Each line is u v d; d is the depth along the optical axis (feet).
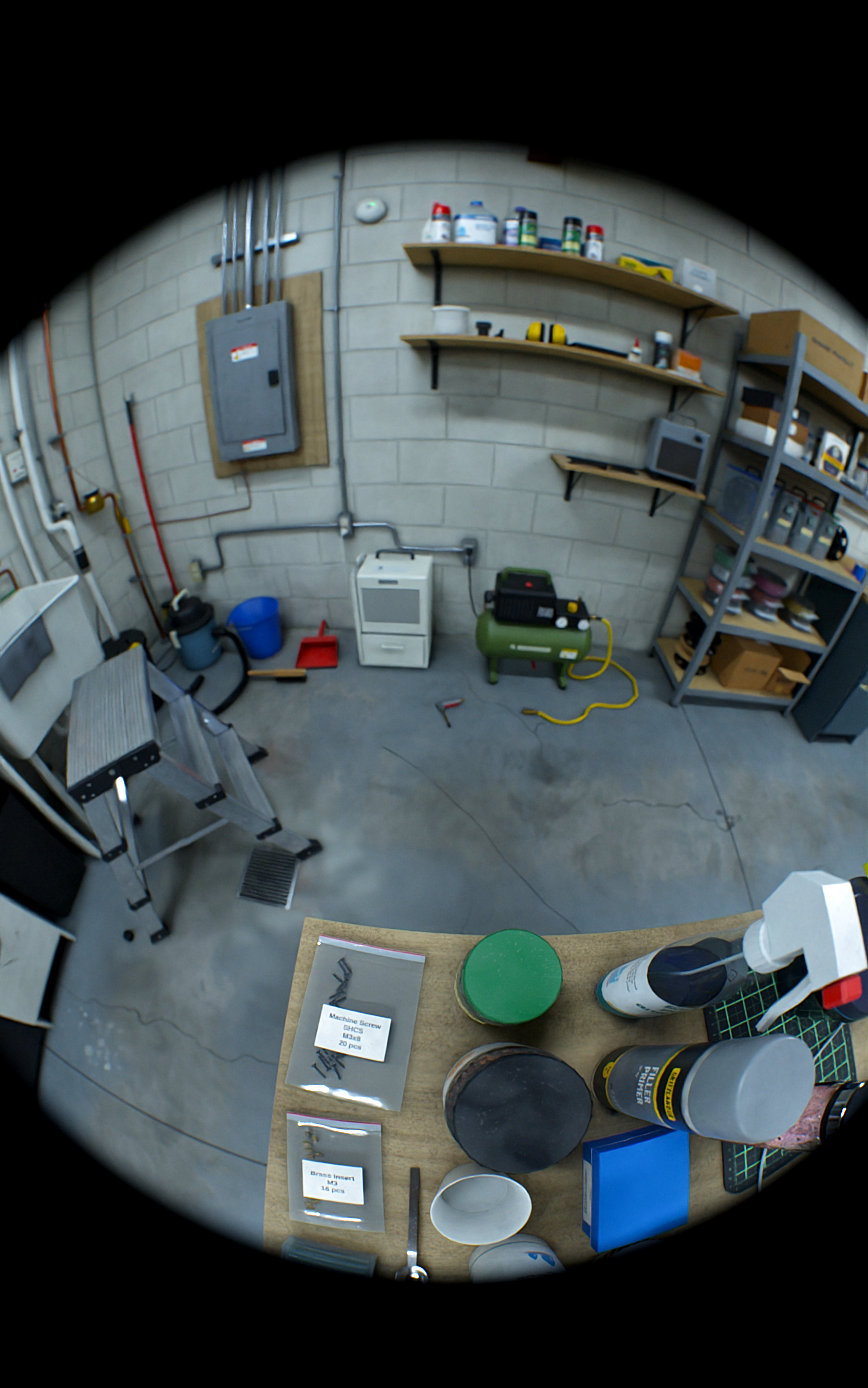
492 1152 0.434
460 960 1.037
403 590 5.285
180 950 3.073
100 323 2.454
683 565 5.482
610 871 4.017
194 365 3.523
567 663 5.904
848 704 4.572
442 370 3.915
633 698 5.968
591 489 4.962
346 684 6.011
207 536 5.667
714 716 5.814
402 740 5.279
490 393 4.117
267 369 3.520
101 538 4.732
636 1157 0.470
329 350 3.664
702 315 2.496
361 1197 0.465
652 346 3.287
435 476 5.029
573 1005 0.928
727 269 2.026
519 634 5.510
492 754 5.166
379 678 6.130
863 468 2.923
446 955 1.048
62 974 2.423
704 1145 0.511
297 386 3.972
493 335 3.515
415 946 1.064
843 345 1.588
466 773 4.942
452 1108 0.525
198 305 2.781
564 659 5.719
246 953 3.198
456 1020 0.906
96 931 2.946
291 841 3.739
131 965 2.804
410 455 4.812
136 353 3.107
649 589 6.031
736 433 3.552
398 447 4.737
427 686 6.036
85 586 4.611
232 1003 2.802
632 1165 0.454
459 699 5.764
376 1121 0.671
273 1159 0.529
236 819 3.113
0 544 2.672
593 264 2.205
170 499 5.089
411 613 5.548
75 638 3.177
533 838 4.325
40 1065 1.469
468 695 5.929
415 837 4.299
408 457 4.834
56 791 3.011
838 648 4.672
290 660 6.393
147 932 3.120
